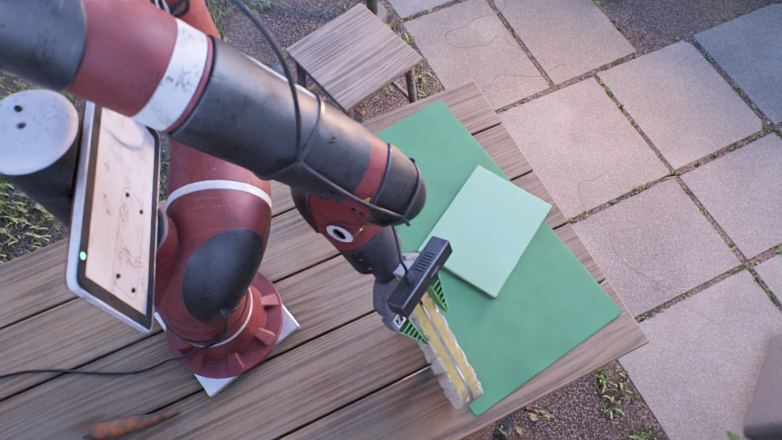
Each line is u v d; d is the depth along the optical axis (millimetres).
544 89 2167
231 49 456
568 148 2050
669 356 1722
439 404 957
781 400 1505
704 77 2182
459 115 1214
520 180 1143
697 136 2065
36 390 976
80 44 369
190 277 685
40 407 963
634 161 2022
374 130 1200
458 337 1005
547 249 1076
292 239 1093
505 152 1172
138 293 576
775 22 2299
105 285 507
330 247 1085
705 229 1903
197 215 676
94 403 965
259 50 2272
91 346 1008
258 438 937
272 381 977
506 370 979
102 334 1017
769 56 2223
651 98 2142
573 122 2099
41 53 364
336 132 521
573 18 2320
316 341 1006
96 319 1029
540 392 963
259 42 2291
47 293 1052
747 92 2149
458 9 2351
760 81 2170
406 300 740
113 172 554
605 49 2247
